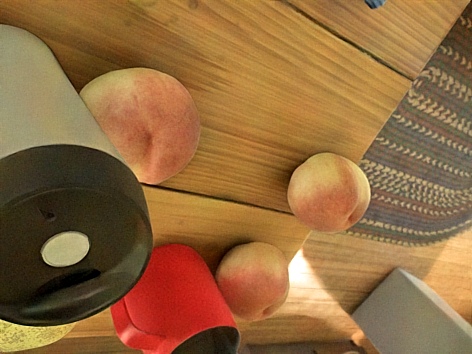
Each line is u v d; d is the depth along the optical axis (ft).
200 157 1.394
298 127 1.515
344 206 1.448
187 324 1.293
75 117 0.700
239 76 1.299
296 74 1.390
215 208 1.542
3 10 0.960
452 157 6.658
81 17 1.030
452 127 6.240
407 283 7.462
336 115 1.567
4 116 0.663
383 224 6.811
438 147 6.355
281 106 1.432
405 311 7.335
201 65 1.226
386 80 1.586
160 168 1.033
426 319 7.110
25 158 0.574
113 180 0.599
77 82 1.102
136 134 0.976
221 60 1.245
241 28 1.221
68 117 0.687
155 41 1.133
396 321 7.368
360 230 6.611
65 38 1.038
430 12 1.509
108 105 0.968
